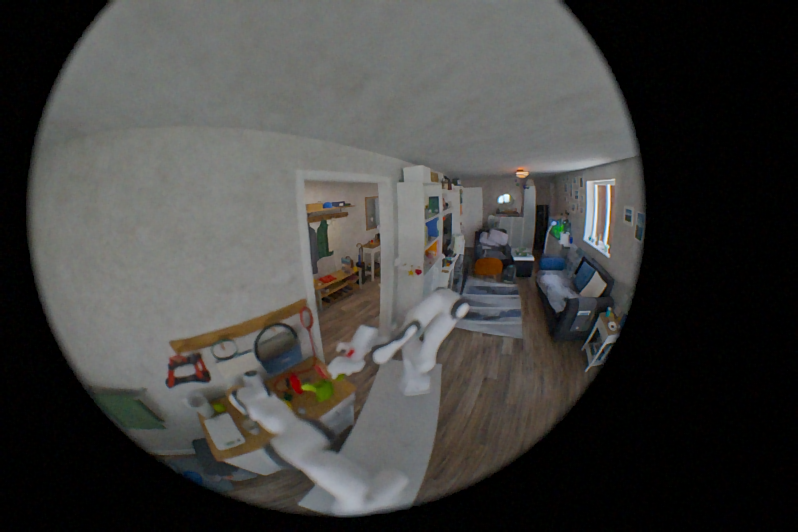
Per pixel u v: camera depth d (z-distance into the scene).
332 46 0.316
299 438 0.191
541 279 1.571
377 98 0.586
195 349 0.515
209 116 0.545
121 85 0.163
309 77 0.441
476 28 0.175
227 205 0.713
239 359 0.673
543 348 0.692
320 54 0.343
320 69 0.407
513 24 0.104
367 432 0.411
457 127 0.814
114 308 0.281
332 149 1.147
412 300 1.686
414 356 0.632
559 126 0.408
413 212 1.636
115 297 0.300
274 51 0.308
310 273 1.010
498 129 0.728
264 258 0.835
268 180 0.851
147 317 0.399
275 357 0.679
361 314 2.565
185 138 0.559
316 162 1.058
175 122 0.493
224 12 0.151
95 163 0.255
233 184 0.730
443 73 0.385
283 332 0.882
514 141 0.861
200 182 0.625
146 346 0.347
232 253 0.724
